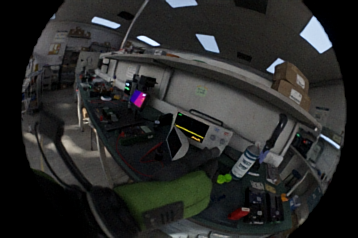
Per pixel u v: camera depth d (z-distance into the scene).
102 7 0.900
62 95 1.429
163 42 3.849
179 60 0.475
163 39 3.460
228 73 0.382
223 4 0.881
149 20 1.970
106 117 0.429
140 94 0.502
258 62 2.418
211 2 0.928
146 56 0.575
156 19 1.897
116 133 0.353
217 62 0.649
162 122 0.596
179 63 0.522
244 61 2.947
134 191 0.059
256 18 0.836
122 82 1.119
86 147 0.857
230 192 0.268
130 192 0.058
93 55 1.548
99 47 2.572
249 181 0.332
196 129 0.491
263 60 2.108
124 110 0.599
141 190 0.062
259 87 0.329
